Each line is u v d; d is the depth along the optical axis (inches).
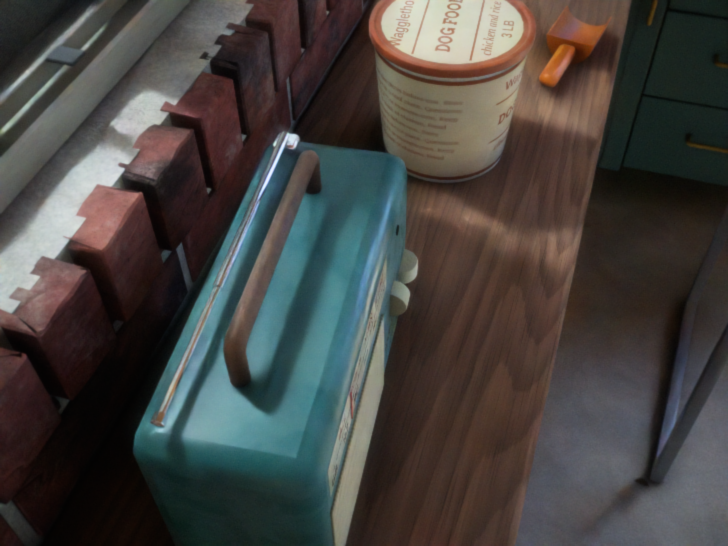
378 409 26.51
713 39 67.56
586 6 42.60
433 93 29.99
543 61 39.36
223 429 18.22
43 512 23.49
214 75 27.01
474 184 33.61
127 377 26.59
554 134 35.68
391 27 30.86
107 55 25.64
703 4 65.74
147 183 23.62
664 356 71.77
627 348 72.40
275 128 34.44
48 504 23.66
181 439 18.09
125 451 25.63
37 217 22.55
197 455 17.91
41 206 22.84
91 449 25.36
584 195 33.08
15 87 22.75
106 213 22.55
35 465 22.58
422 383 27.15
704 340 72.85
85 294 21.33
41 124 23.30
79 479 25.42
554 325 28.68
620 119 75.83
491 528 23.77
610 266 78.91
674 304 75.65
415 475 24.93
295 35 31.54
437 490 24.59
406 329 28.67
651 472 64.08
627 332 73.58
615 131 76.94
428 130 31.49
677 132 74.95
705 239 81.10
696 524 61.47
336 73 38.97
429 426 26.06
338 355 19.60
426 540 23.56
